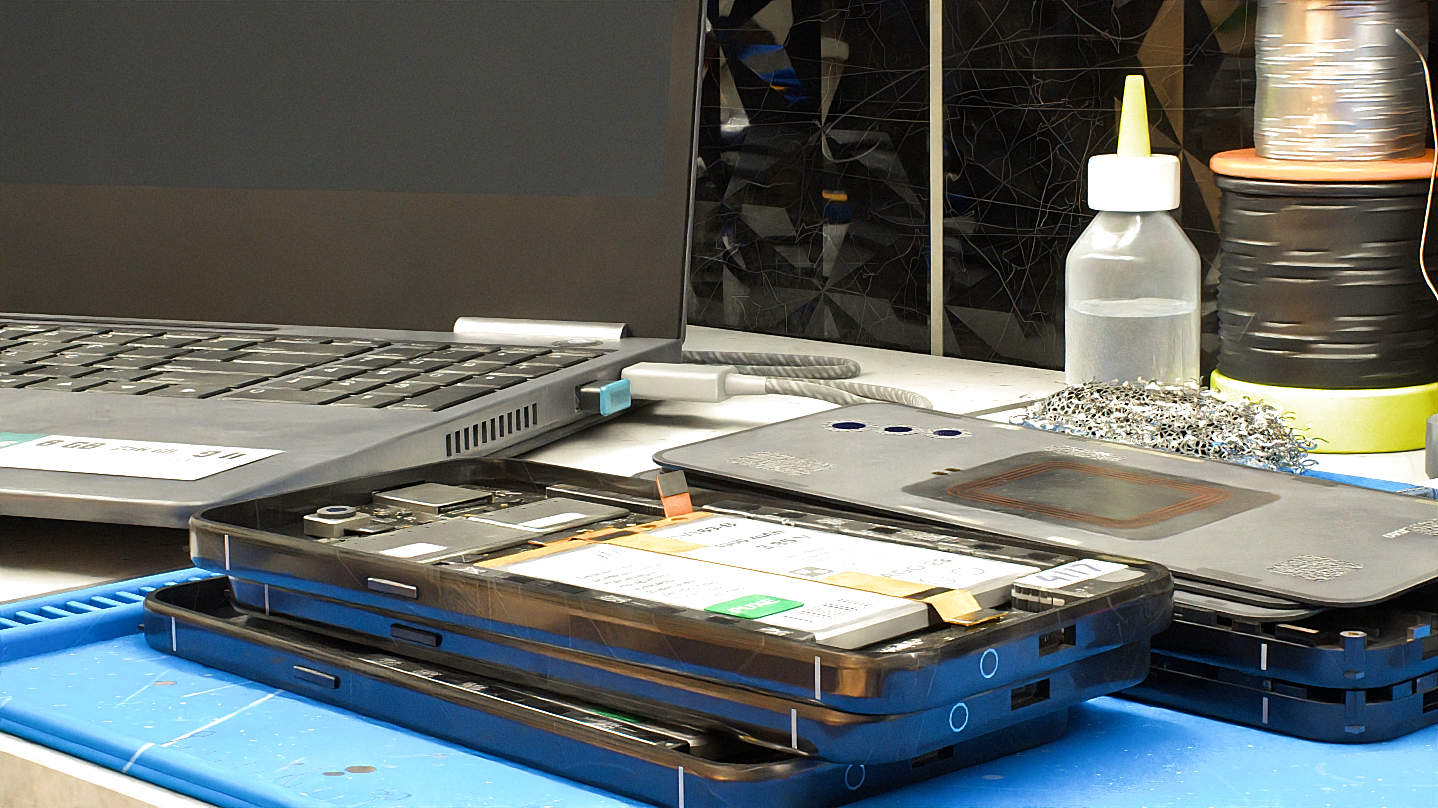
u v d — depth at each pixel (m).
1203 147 0.825
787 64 0.936
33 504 0.609
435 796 0.445
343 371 0.767
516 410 0.725
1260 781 0.446
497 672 0.476
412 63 0.853
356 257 0.855
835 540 0.502
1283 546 0.510
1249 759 0.458
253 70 0.873
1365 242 0.722
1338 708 0.464
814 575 0.474
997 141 0.877
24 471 0.632
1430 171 0.719
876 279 0.921
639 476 0.590
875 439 0.595
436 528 0.529
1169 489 0.551
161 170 0.883
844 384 0.828
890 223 0.914
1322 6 0.721
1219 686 0.478
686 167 0.817
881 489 0.553
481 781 0.452
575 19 0.833
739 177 0.959
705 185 0.972
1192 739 0.469
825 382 0.832
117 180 0.889
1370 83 0.722
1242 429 0.666
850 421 0.611
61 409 0.713
